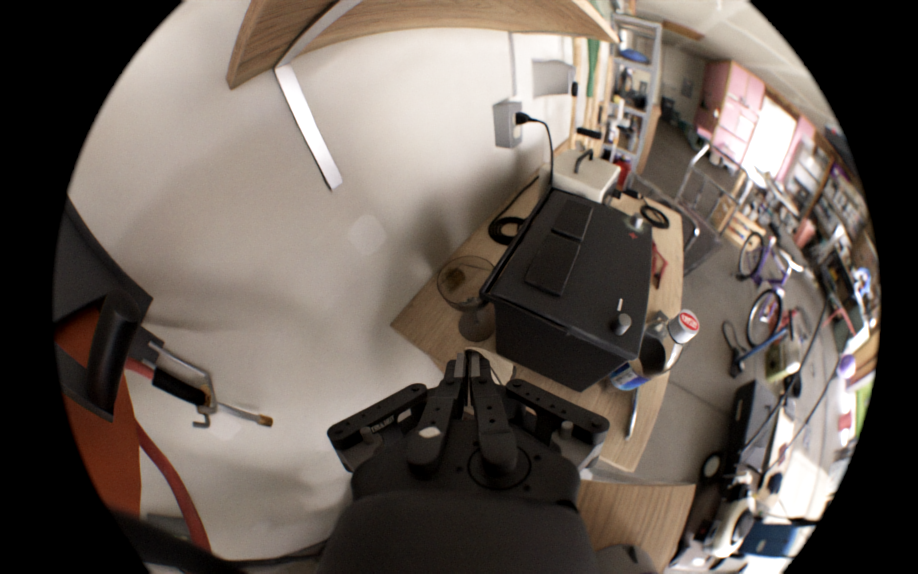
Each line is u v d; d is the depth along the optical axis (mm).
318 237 272
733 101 1243
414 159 340
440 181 417
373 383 532
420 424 87
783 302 954
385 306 457
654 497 260
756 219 1146
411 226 416
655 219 562
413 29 177
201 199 118
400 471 69
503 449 69
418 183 376
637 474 813
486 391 116
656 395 328
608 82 884
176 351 130
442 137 359
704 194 1943
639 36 2275
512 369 205
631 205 603
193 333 152
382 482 63
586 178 470
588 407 348
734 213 904
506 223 600
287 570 385
